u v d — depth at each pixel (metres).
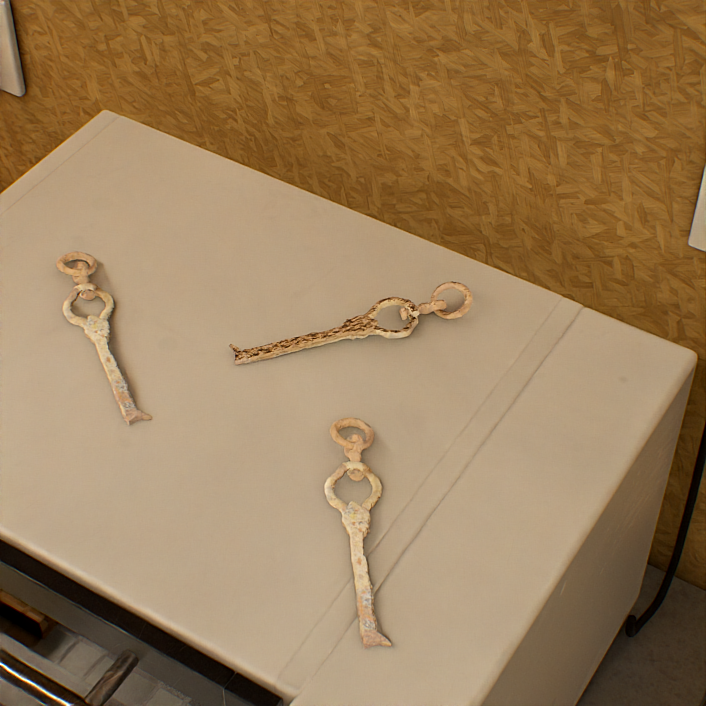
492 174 0.925
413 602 0.734
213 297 0.885
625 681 1.003
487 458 0.800
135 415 0.812
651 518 0.940
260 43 0.963
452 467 0.795
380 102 0.939
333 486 0.779
